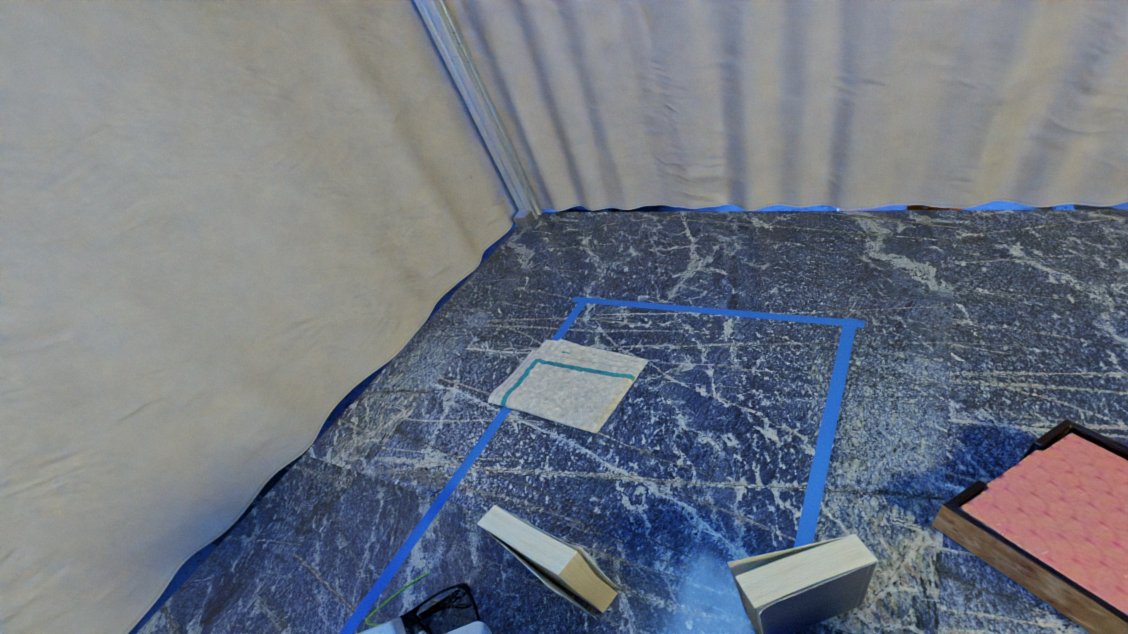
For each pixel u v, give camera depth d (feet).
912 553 1.954
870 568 1.516
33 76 2.048
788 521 2.157
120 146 2.304
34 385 2.152
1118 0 2.330
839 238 3.407
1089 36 2.477
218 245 2.701
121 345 2.387
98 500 2.424
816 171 3.525
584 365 3.074
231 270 2.778
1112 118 2.686
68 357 2.255
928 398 2.404
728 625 1.935
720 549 2.145
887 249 3.212
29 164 2.068
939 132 3.050
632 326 3.292
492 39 3.585
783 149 3.500
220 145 2.602
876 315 2.848
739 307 3.170
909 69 2.826
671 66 3.301
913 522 2.032
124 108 2.282
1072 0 2.399
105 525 2.485
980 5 2.520
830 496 2.189
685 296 3.375
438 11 3.406
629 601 2.087
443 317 3.908
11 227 2.033
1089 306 2.544
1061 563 1.665
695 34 3.099
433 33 3.540
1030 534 1.742
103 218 2.288
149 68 2.325
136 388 2.482
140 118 2.331
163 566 2.724
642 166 4.046
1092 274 2.679
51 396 2.201
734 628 1.923
